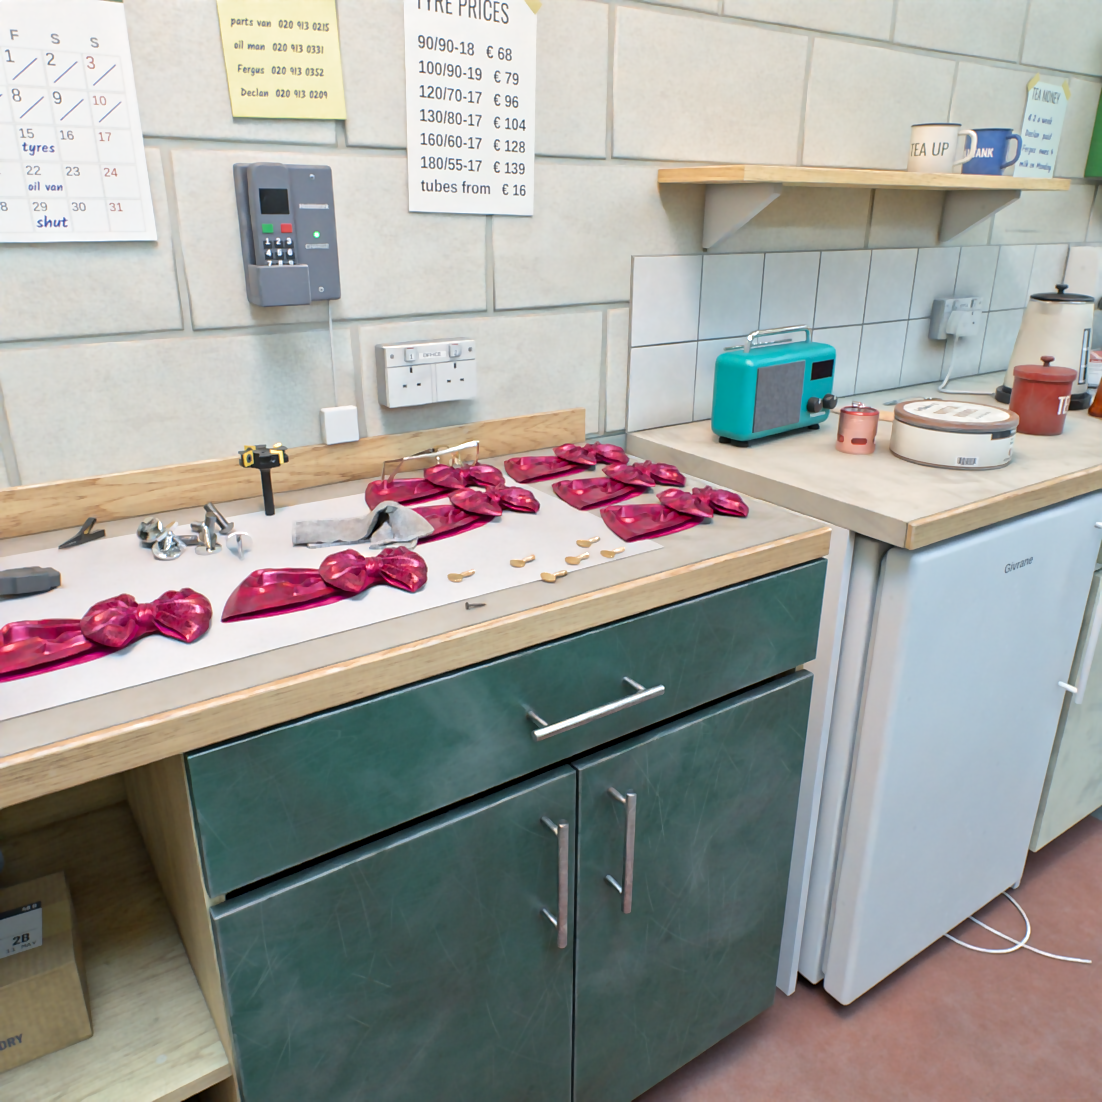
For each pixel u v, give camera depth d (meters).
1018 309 2.223
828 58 1.635
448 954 0.973
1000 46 1.903
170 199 1.097
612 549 1.063
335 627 0.862
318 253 1.190
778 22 1.546
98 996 0.957
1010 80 1.955
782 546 1.096
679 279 1.575
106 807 1.256
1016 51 1.938
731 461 1.440
